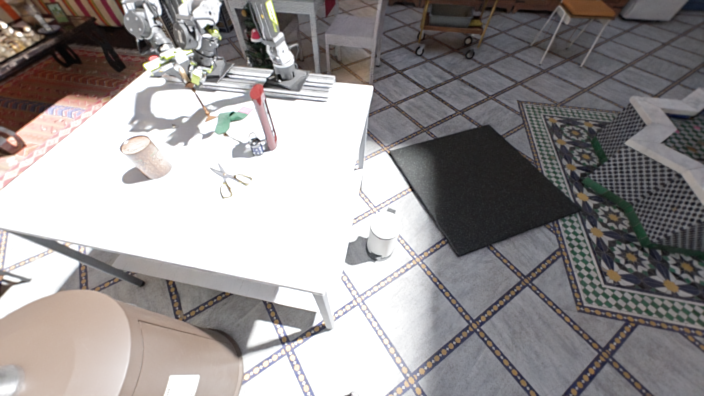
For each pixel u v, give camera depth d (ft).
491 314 4.433
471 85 8.484
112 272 4.169
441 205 5.636
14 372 1.725
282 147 3.224
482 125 7.310
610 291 4.623
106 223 2.617
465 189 5.885
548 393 3.797
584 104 7.802
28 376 1.755
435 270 4.895
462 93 8.230
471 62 9.339
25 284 4.858
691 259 4.944
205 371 2.981
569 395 3.780
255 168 3.024
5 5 8.394
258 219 2.617
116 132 3.439
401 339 4.232
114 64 9.073
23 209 2.733
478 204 5.639
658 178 4.921
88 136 3.401
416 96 8.173
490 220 5.399
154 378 2.179
